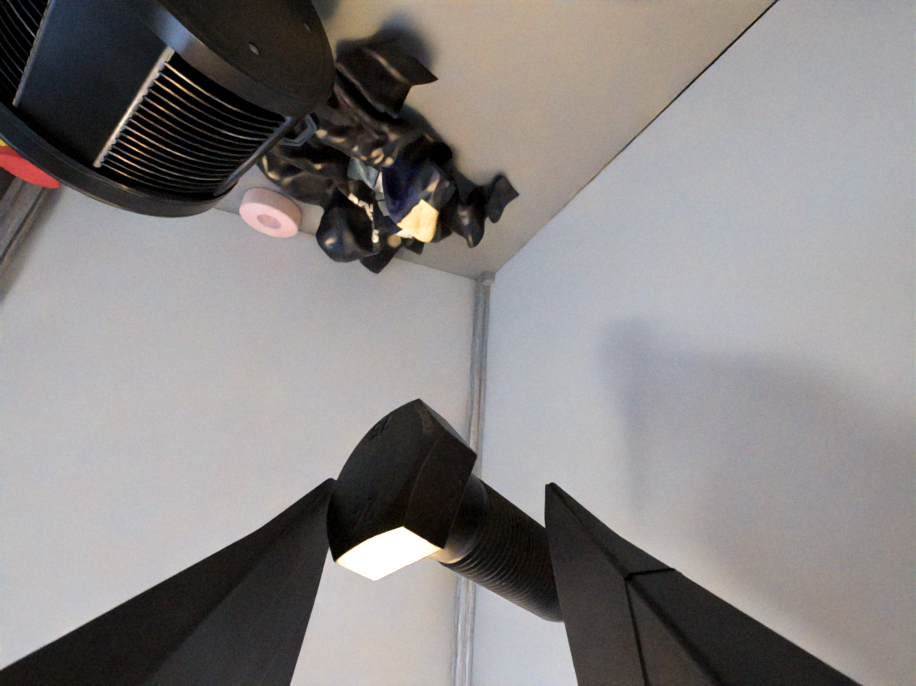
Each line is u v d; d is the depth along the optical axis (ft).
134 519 1.143
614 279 1.020
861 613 0.465
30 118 0.603
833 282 0.556
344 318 1.608
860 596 0.468
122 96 0.558
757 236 0.676
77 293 1.255
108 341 1.250
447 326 1.806
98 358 1.225
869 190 0.537
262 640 0.197
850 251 0.544
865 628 0.459
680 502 0.717
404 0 0.773
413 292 1.786
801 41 0.668
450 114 1.023
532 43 0.834
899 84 0.528
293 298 1.544
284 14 0.654
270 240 1.579
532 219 1.437
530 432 1.276
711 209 0.776
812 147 0.618
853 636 0.468
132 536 1.130
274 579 0.208
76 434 1.148
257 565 0.190
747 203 0.705
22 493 1.064
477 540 0.273
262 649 0.197
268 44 0.594
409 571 1.412
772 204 0.661
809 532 0.527
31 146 0.623
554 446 1.132
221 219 1.522
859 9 0.592
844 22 0.609
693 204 0.821
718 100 0.811
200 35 0.485
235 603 0.172
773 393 0.603
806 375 0.566
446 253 1.727
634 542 0.798
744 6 0.739
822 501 0.520
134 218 1.393
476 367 1.729
